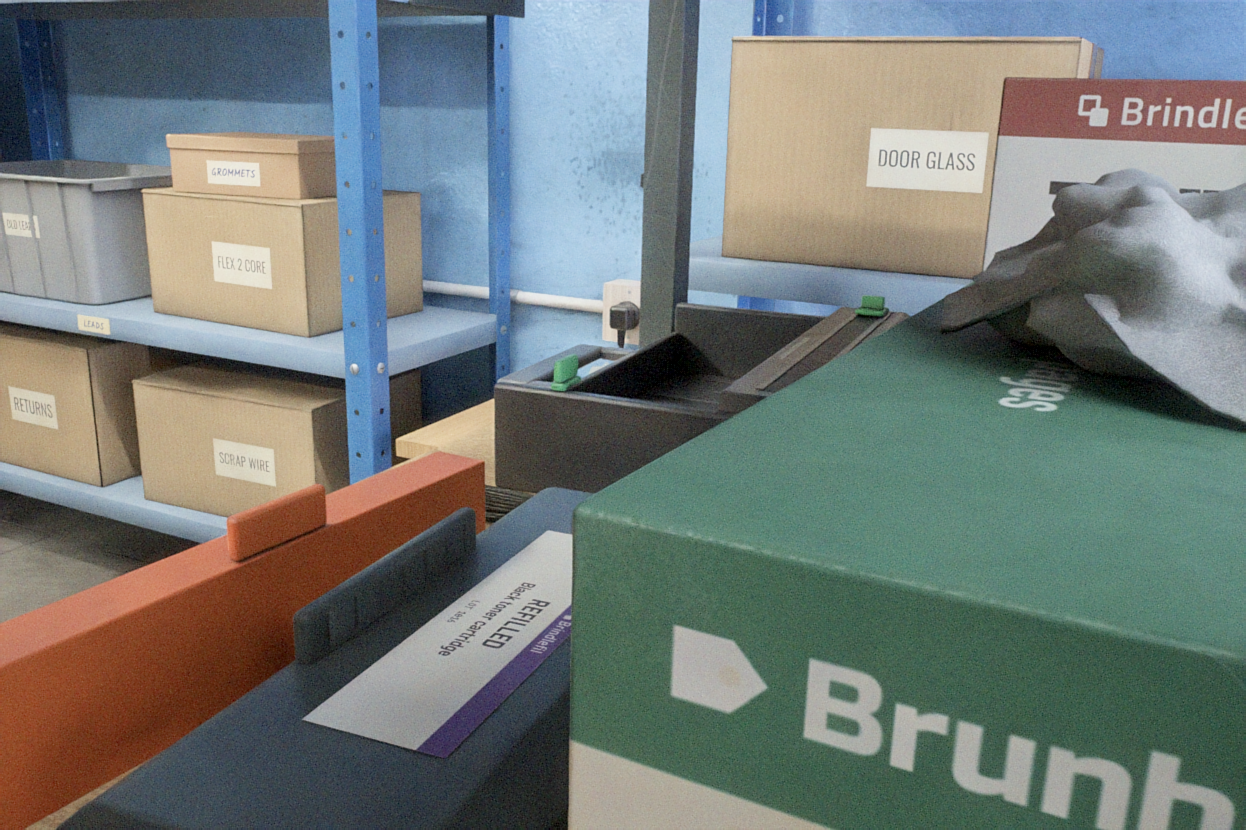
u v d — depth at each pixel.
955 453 0.169
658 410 0.598
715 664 0.139
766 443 0.172
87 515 1.867
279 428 1.428
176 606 0.368
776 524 0.139
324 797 0.269
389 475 0.482
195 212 1.421
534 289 1.539
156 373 1.551
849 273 1.009
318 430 1.415
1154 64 1.136
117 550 1.731
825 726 0.134
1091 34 1.156
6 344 1.627
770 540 0.134
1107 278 0.206
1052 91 0.449
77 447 1.607
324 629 0.333
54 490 1.619
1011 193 0.466
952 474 0.159
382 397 1.320
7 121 1.952
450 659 0.335
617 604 0.144
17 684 0.323
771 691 0.136
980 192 0.967
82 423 1.590
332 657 0.335
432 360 1.400
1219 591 0.123
